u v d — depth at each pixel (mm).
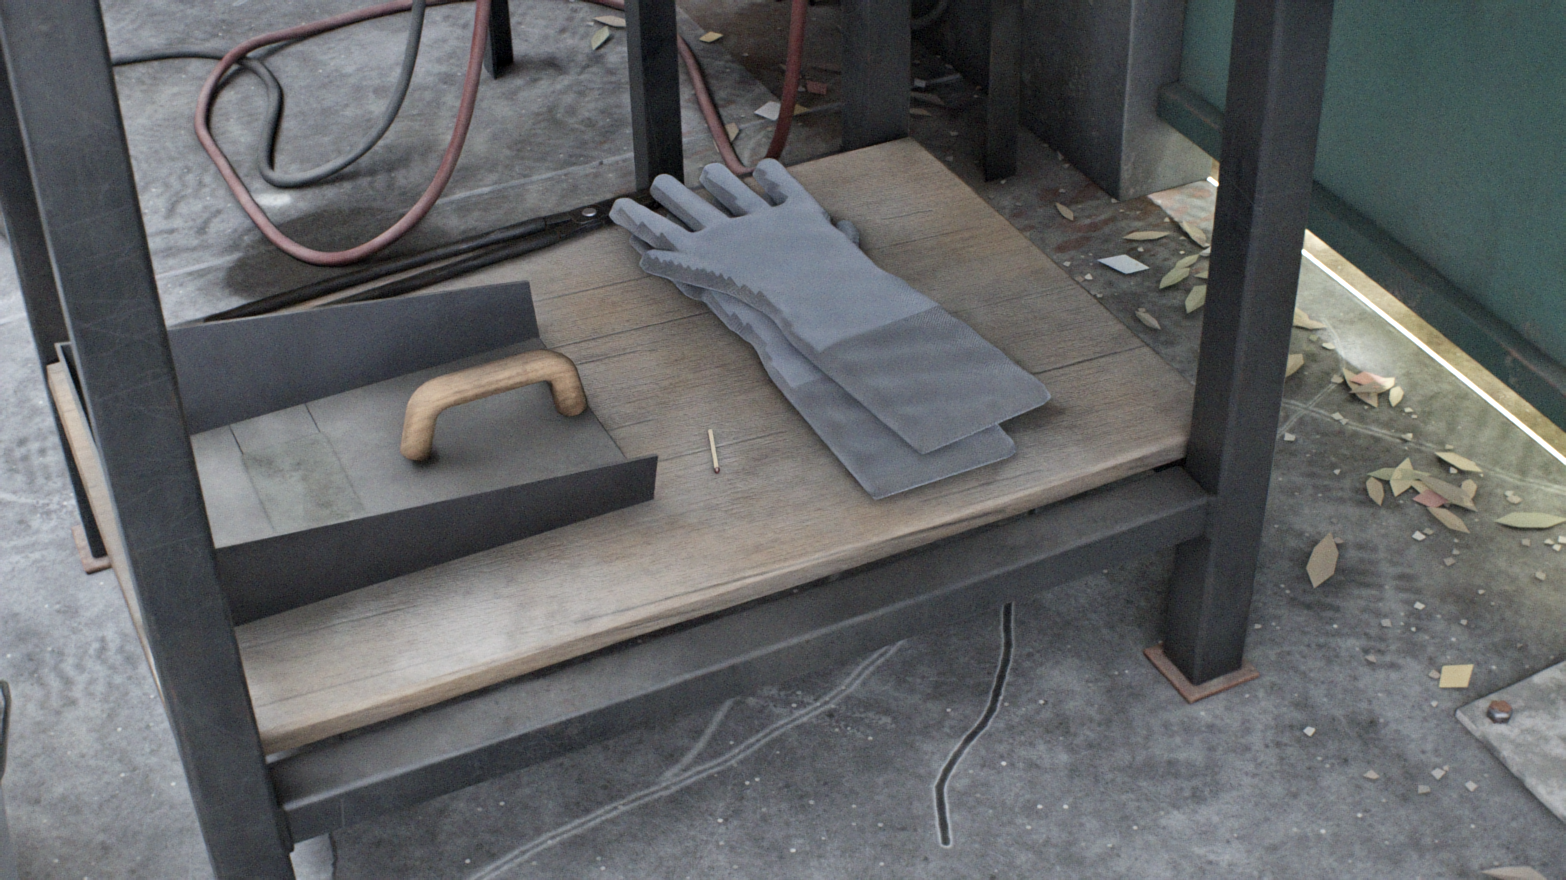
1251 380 1239
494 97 2073
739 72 2099
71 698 1405
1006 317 1417
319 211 1909
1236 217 1184
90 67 832
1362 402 1635
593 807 1319
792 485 1279
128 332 906
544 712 1158
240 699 1043
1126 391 1347
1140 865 1267
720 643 1199
